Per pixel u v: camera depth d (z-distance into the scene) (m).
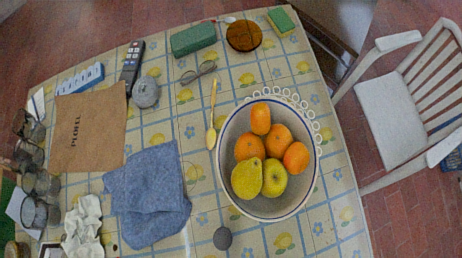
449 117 0.768
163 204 0.496
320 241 0.496
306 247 0.493
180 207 0.496
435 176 1.254
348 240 0.492
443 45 1.684
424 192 1.224
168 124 0.597
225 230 0.422
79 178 0.550
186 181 0.549
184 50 0.642
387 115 0.965
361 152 1.334
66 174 0.553
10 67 1.682
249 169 0.387
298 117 0.490
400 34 0.823
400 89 1.013
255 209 0.471
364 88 1.005
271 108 0.517
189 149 0.574
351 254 0.481
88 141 0.584
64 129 0.598
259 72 0.643
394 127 0.946
